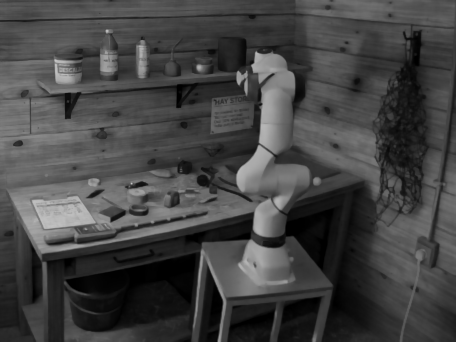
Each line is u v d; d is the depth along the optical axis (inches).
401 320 77.73
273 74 65.85
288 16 111.33
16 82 92.69
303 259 62.52
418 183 75.81
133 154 101.13
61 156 96.35
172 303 91.73
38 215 80.87
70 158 96.95
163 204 84.93
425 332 72.74
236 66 98.86
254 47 109.23
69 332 83.36
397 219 81.78
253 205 82.41
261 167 60.59
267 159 60.53
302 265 60.99
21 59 93.12
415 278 76.11
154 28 100.66
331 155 100.12
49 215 80.82
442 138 73.94
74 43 95.67
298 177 59.29
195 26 103.59
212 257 65.58
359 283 88.80
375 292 84.49
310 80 107.12
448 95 73.25
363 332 84.51
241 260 64.10
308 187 59.12
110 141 99.33
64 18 94.73
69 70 87.95
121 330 83.68
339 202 89.03
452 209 70.70
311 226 104.42
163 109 102.54
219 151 106.66
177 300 92.58
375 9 89.34
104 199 87.23
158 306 90.97
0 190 93.02
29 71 93.32
